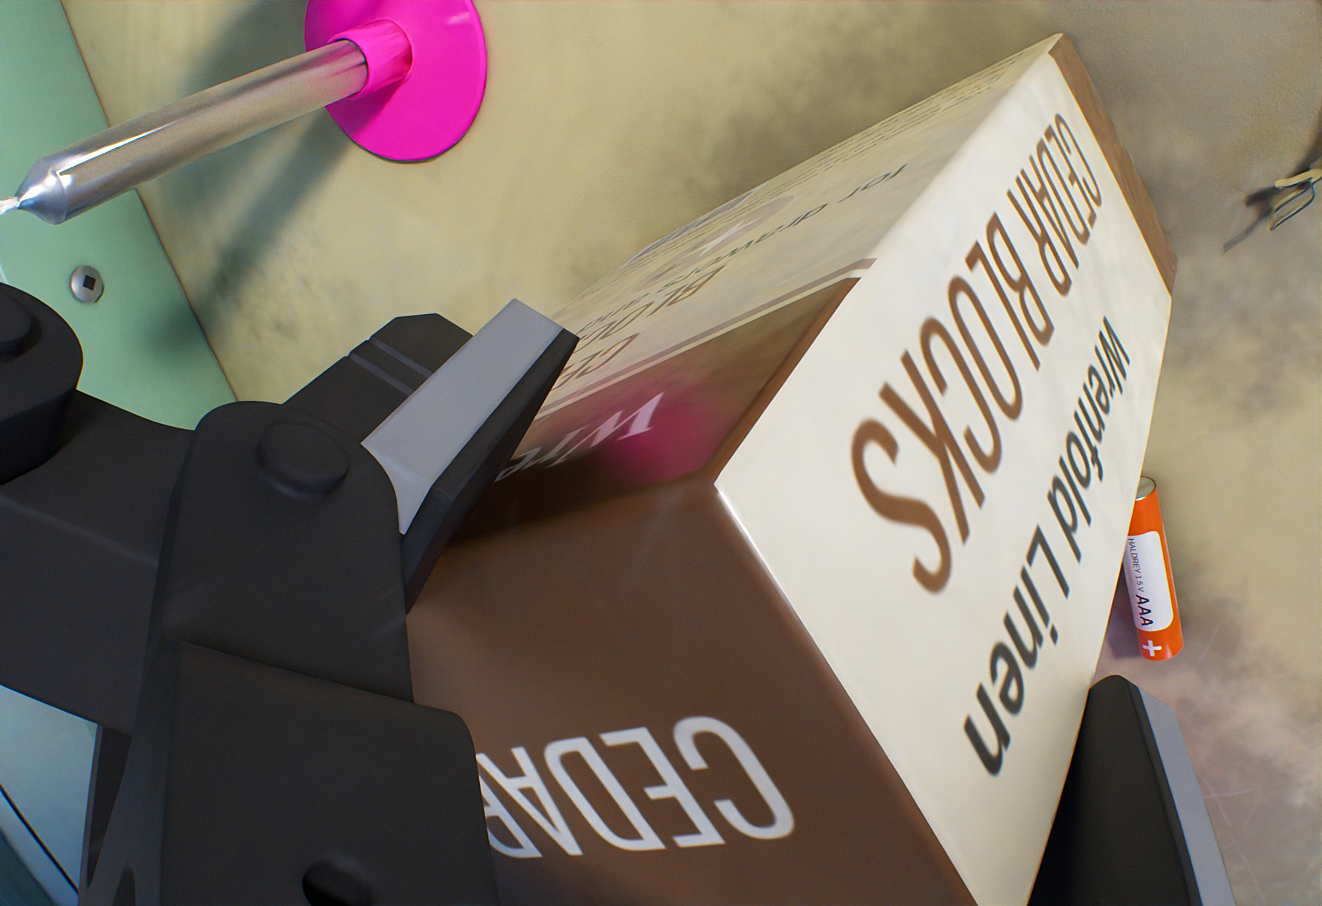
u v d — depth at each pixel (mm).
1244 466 216
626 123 245
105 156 189
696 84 233
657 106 239
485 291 286
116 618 57
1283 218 179
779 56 221
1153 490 221
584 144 252
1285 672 232
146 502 59
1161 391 217
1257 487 216
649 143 245
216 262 330
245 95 217
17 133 294
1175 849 79
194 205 323
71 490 56
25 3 296
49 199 181
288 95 227
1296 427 206
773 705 81
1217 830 262
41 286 299
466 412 77
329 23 265
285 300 323
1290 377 202
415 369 88
